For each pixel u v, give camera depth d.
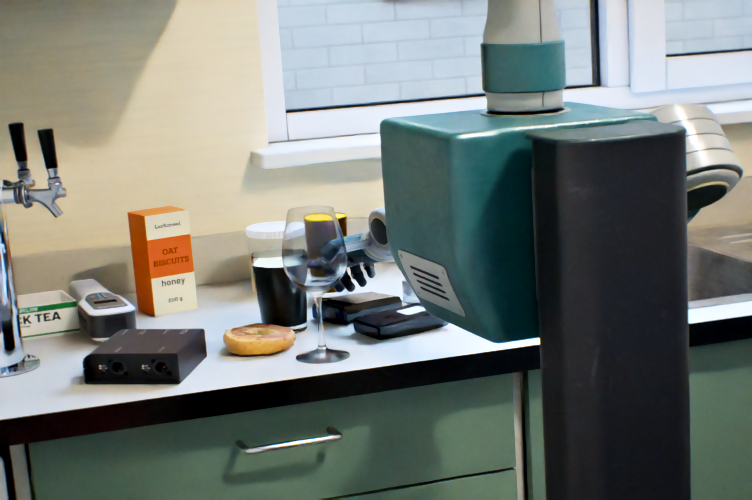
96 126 2.490
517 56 1.439
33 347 2.239
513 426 2.193
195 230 2.583
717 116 2.792
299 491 2.106
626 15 2.816
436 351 2.118
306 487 2.108
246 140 2.577
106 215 2.528
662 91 2.875
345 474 2.123
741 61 2.890
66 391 2.012
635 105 2.863
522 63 1.440
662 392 1.392
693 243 2.722
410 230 1.468
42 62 2.440
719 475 2.329
